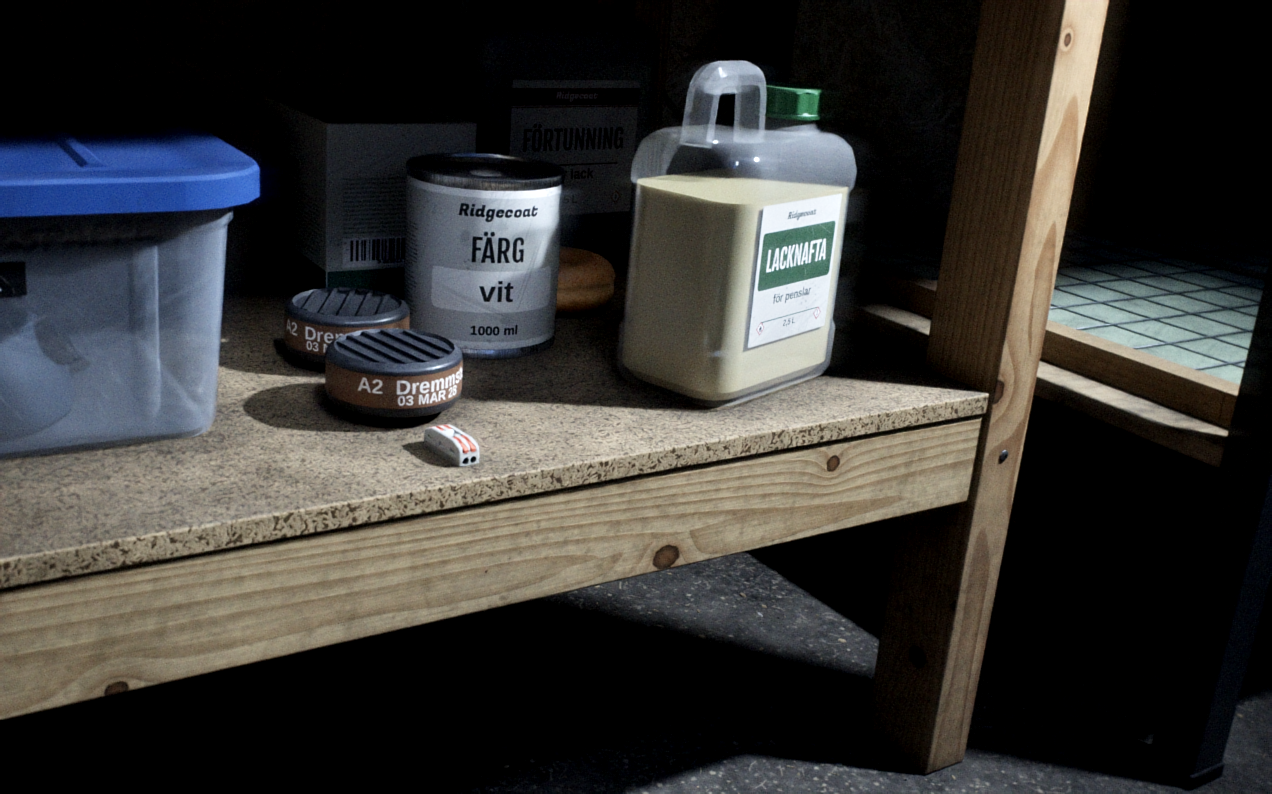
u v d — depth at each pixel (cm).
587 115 113.8
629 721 108.2
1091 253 152.0
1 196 62.5
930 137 163.3
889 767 104.9
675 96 140.9
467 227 89.0
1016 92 88.8
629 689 112.8
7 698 61.9
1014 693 117.0
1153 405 107.7
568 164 114.2
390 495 69.5
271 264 112.3
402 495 69.9
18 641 61.3
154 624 64.7
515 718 107.4
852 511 90.0
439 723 105.9
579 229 116.8
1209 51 187.6
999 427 95.1
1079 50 87.0
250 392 82.3
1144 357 110.8
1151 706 116.7
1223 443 100.1
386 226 101.5
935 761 104.2
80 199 64.4
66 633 62.5
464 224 89.0
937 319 97.2
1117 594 137.4
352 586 70.2
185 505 66.2
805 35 147.7
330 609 69.9
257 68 116.2
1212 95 191.2
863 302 132.5
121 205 65.4
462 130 102.1
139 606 64.0
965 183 93.4
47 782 95.1
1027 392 95.6
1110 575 141.6
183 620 65.5
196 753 99.7
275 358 88.9
